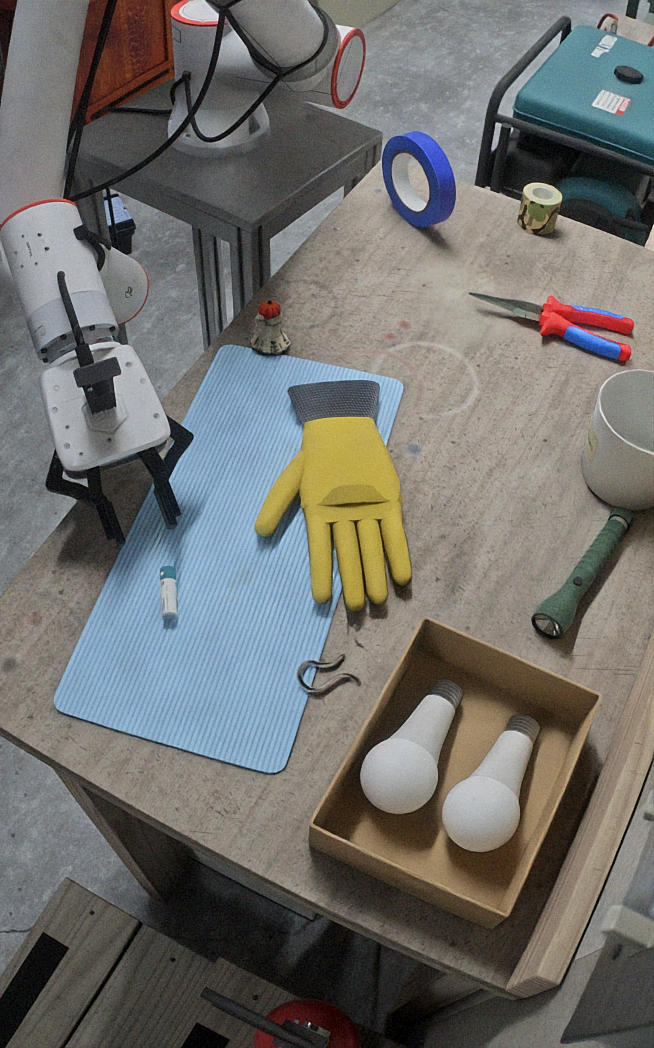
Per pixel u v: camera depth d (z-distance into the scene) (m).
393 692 0.757
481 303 1.052
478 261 1.097
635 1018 0.221
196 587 0.815
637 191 2.089
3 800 1.582
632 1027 0.219
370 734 0.733
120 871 1.523
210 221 1.182
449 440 0.928
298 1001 0.849
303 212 1.230
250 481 0.885
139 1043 1.195
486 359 0.998
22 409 2.122
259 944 1.463
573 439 0.937
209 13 1.081
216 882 1.523
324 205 2.621
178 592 0.811
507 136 1.952
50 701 0.748
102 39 0.825
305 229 2.549
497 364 0.995
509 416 0.951
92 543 0.840
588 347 1.006
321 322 1.020
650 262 1.121
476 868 0.679
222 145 1.208
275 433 0.921
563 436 0.939
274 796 0.711
